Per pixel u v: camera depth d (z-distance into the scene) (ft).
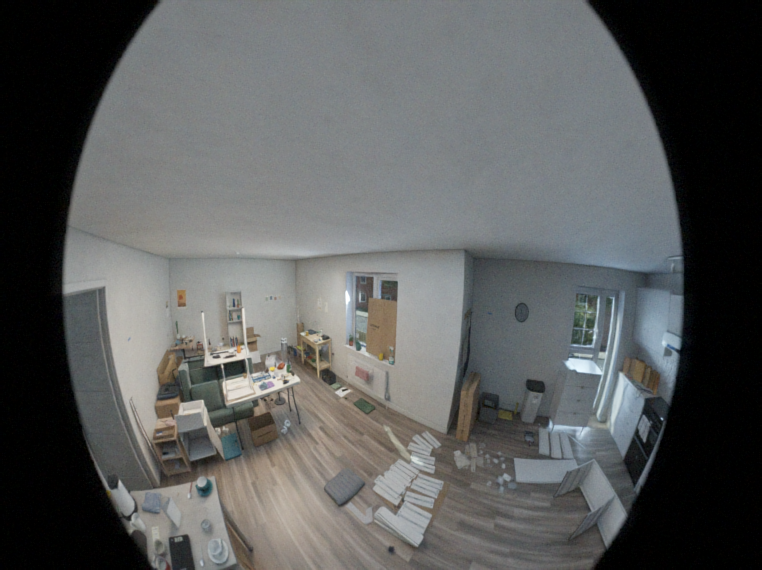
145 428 1.909
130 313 2.482
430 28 0.445
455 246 6.822
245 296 13.879
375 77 0.790
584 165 0.717
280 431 7.369
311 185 2.283
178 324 8.665
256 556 1.874
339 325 13.218
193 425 3.716
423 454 6.695
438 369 8.176
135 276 2.977
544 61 0.299
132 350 2.350
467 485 4.757
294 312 18.224
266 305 15.641
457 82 0.722
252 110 0.859
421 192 2.460
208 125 0.779
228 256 11.177
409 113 1.073
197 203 1.973
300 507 4.055
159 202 1.357
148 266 4.327
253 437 5.943
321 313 14.849
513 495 3.512
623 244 1.268
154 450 1.952
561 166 0.951
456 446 6.845
